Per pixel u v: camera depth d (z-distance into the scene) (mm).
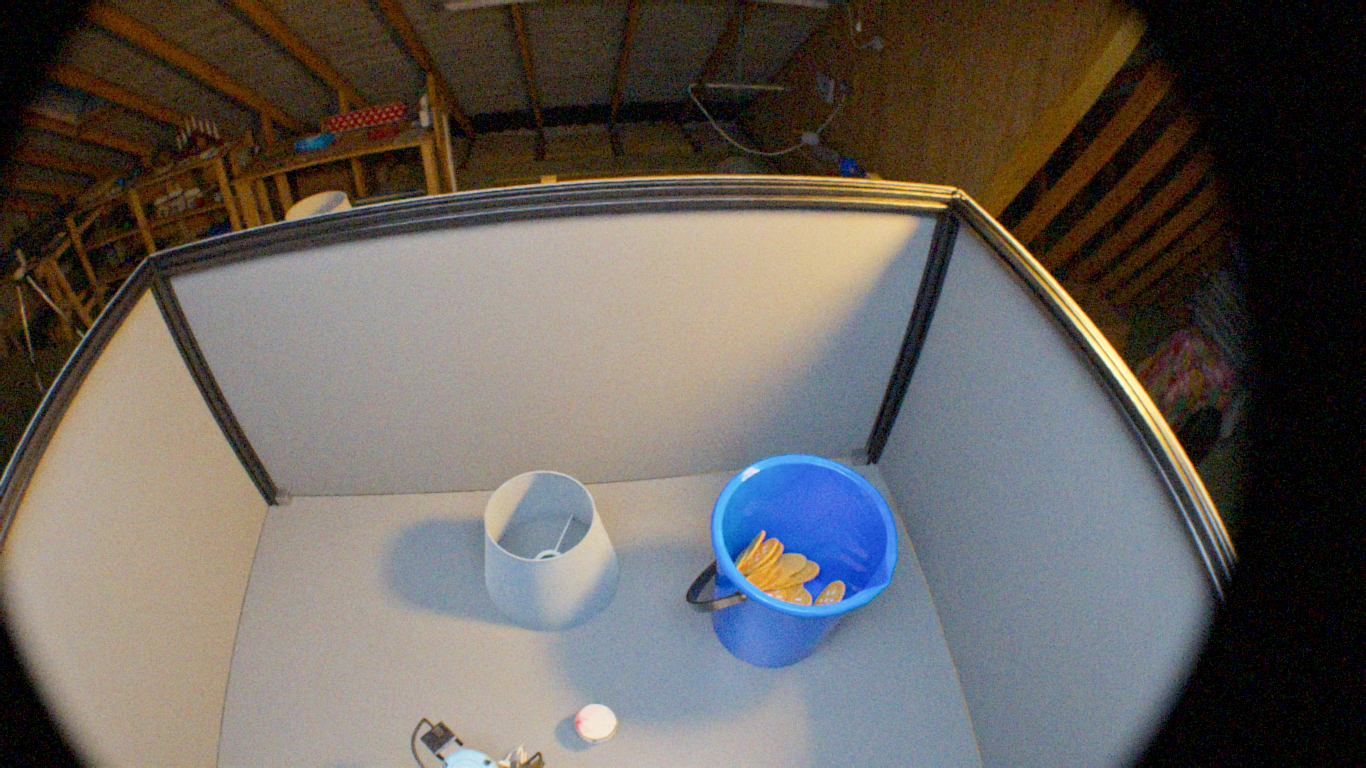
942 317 902
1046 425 638
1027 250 3364
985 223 711
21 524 409
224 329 865
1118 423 490
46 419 469
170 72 2243
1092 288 2440
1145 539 427
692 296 912
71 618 468
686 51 3386
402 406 1016
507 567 889
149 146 3148
